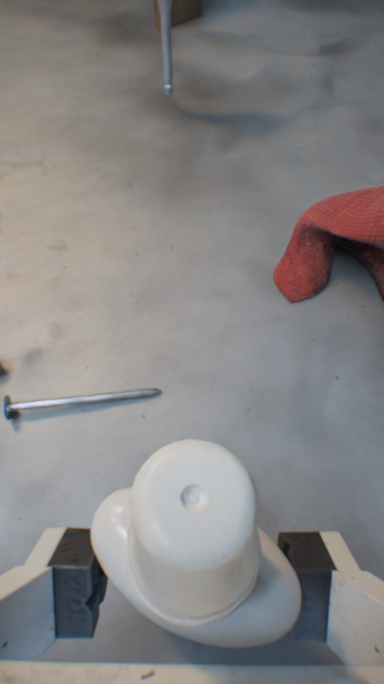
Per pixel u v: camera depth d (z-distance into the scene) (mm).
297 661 125
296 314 192
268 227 221
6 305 193
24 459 156
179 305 194
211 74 305
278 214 227
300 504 149
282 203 231
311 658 125
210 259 209
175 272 204
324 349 182
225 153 255
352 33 344
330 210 189
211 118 274
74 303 194
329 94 292
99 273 203
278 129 269
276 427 164
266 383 173
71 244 213
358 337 186
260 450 159
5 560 138
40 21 350
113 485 151
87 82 297
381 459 157
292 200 233
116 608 131
